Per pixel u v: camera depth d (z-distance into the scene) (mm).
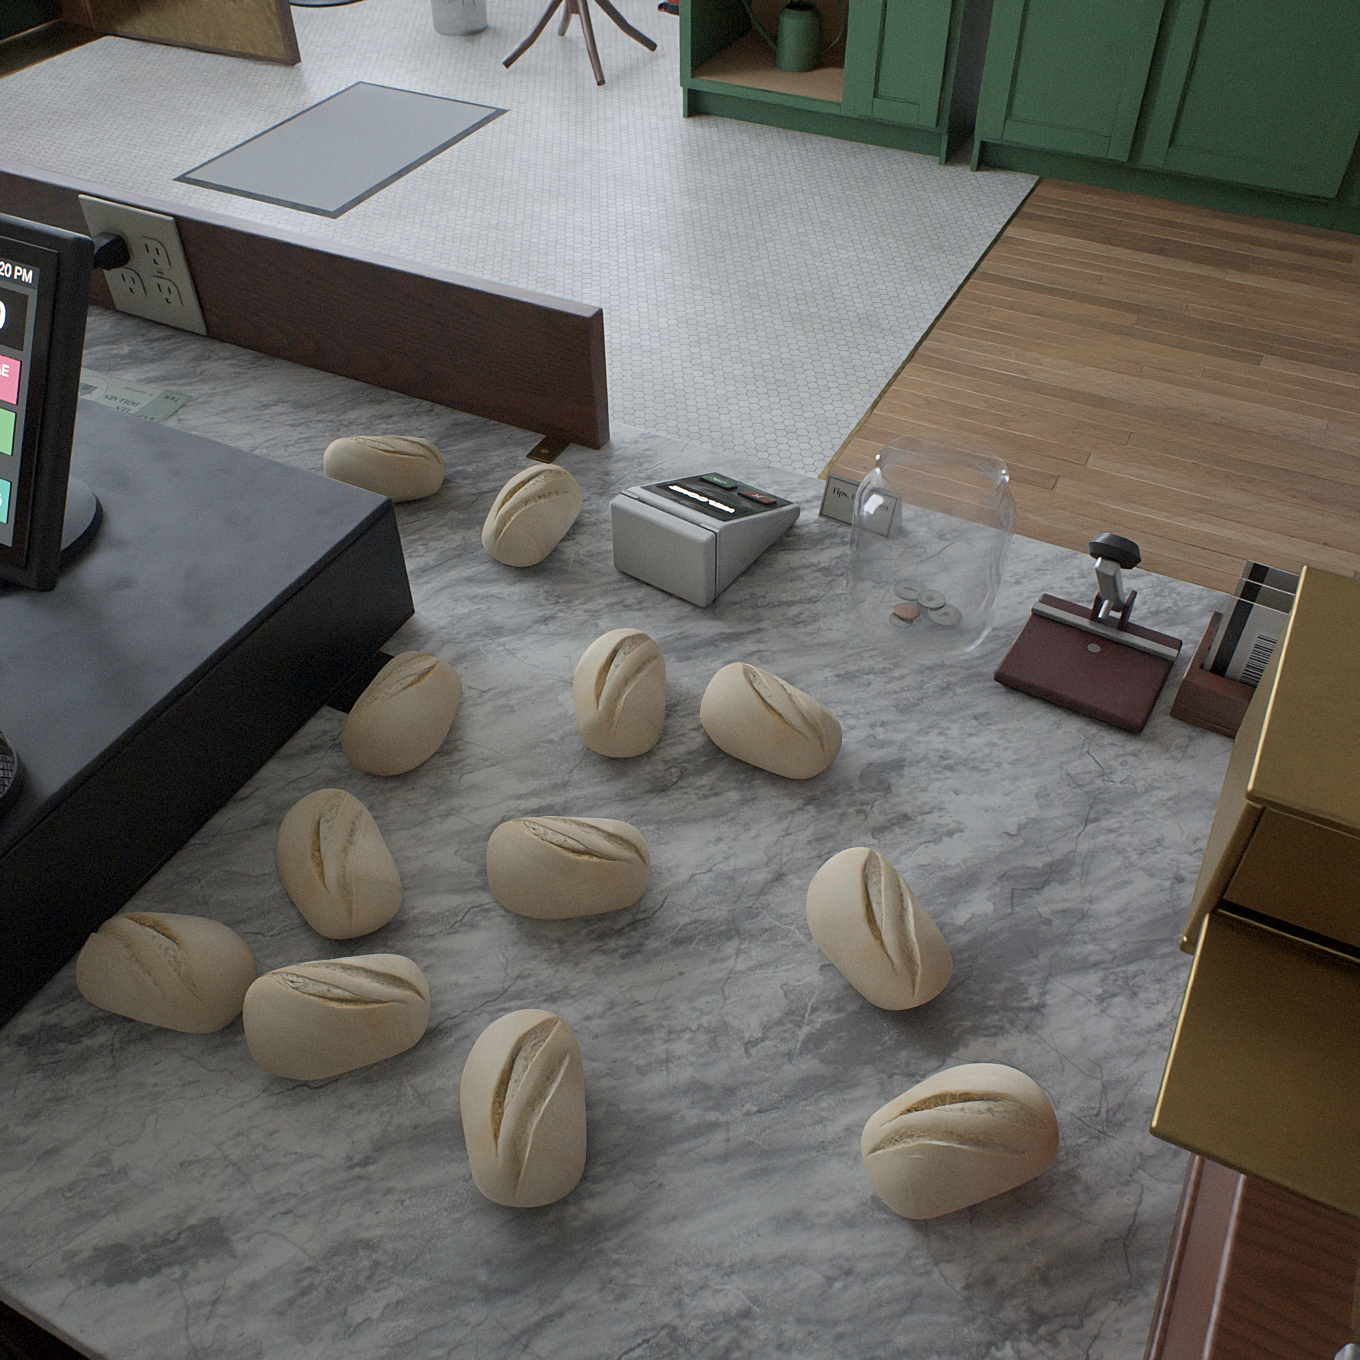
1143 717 842
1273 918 464
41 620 774
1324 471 2642
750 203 3589
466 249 3395
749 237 3436
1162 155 3433
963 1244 609
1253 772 429
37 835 670
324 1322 585
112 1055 683
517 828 732
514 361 1067
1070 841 784
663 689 845
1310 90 3188
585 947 731
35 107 4145
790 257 3350
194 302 1199
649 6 4850
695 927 740
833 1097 664
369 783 821
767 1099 663
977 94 3846
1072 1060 678
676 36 4603
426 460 1020
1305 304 3152
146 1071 676
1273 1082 420
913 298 3186
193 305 1202
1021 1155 604
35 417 687
